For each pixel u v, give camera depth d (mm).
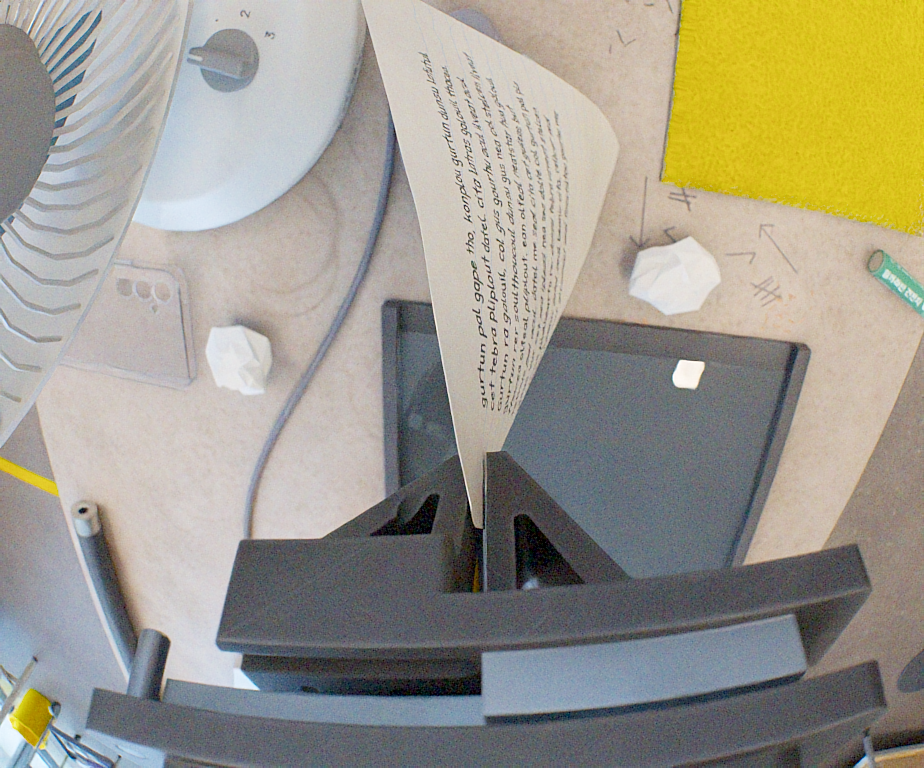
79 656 2020
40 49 123
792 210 286
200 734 63
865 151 260
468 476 111
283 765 60
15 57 102
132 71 217
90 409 416
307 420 386
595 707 65
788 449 344
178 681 77
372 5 156
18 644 2184
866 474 1143
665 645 69
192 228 319
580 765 58
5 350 205
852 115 254
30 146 122
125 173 224
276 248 338
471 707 72
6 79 102
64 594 1812
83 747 2230
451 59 173
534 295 169
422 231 122
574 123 223
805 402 330
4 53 100
